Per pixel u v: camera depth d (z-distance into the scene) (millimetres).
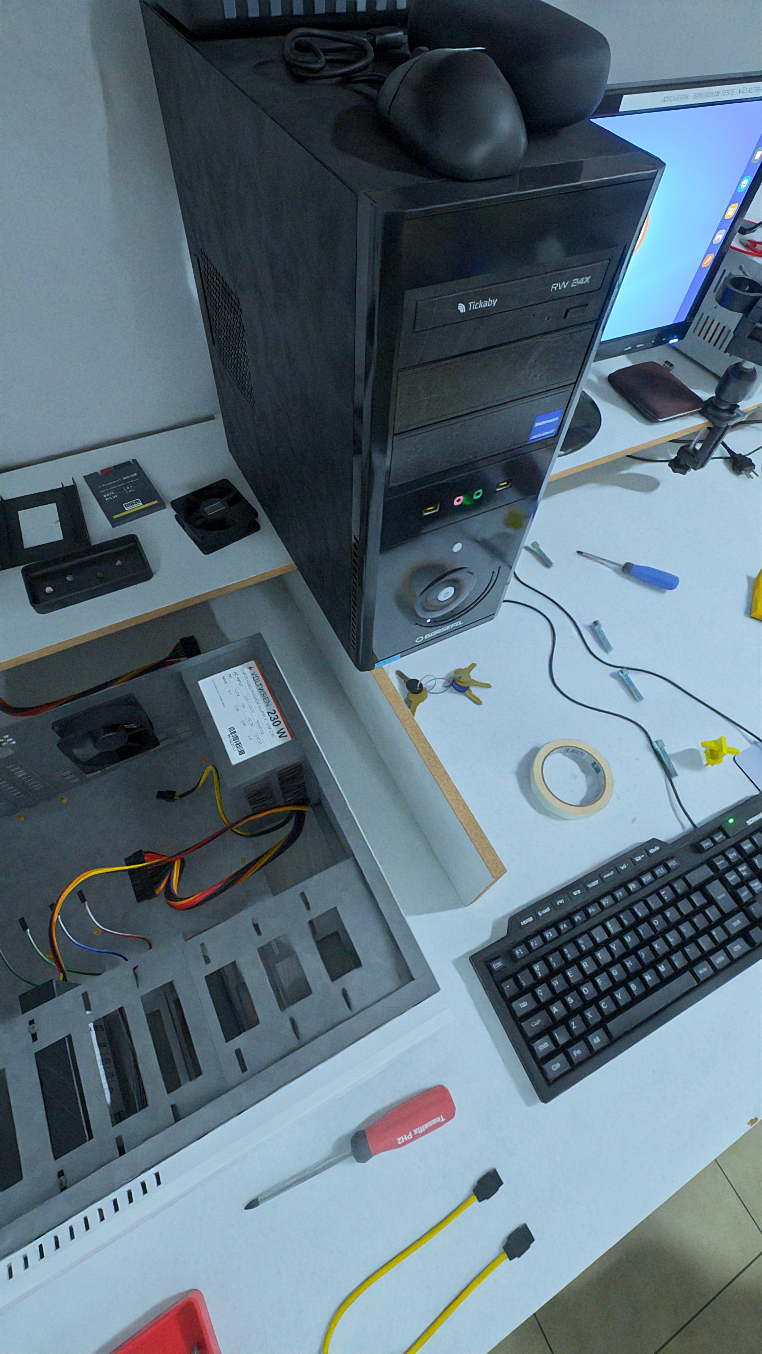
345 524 465
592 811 689
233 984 575
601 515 984
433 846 661
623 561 931
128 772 679
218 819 657
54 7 498
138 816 654
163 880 616
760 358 805
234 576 679
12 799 624
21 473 749
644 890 651
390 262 281
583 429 847
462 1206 507
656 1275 1063
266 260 404
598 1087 561
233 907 610
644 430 872
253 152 357
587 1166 529
